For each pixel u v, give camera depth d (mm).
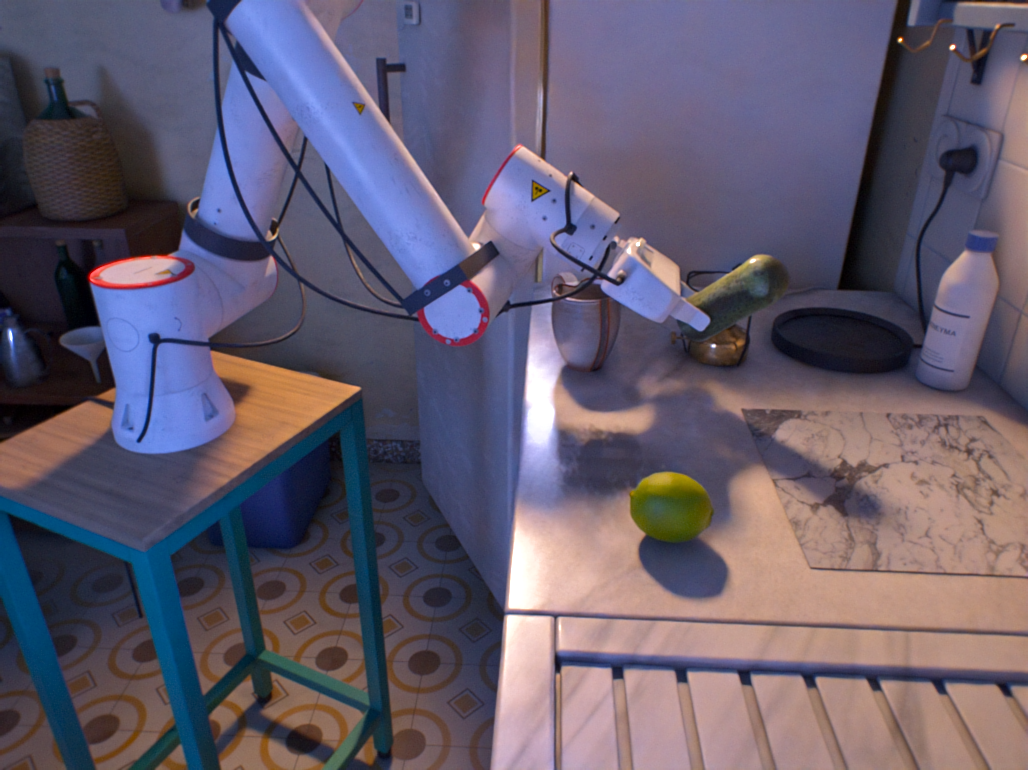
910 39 1248
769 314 1169
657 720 522
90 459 940
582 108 1201
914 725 520
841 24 1132
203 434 971
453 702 1566
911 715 528
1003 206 963
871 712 530
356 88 759
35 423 2004
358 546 1223
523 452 811
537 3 1145
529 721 512
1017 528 701
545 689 536
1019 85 937
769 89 1176
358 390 1111
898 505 731
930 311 1139
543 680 543
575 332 941
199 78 1887
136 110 1928
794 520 708
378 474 2301
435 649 1691
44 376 1836
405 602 1821
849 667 559
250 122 912
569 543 678
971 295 890
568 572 644
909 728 518
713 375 980
